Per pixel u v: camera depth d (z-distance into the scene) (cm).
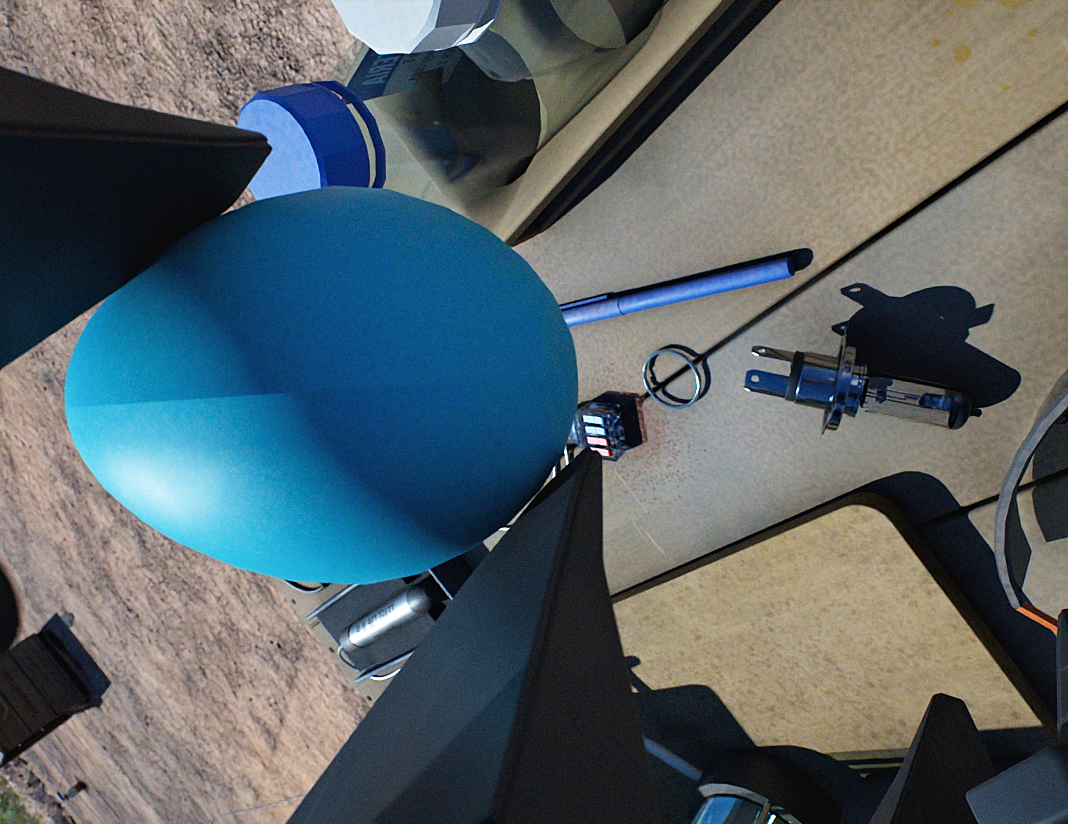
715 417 39.8
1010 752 36.5
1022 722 35.4
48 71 172.2
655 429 42.1
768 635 41.8
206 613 265.3
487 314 10.1
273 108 25.5
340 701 234.2
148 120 9.2
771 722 44.6
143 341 10.0
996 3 25.9
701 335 38.1
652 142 35.1
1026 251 28.7
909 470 35.2
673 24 27.7
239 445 9.5
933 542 36.0
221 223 10.6
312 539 10.1
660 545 46.0
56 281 9.6
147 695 355.7
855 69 29.2
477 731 7.1
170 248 10.8
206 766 353.0
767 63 30.9
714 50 31.5
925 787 20.9
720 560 41.4
